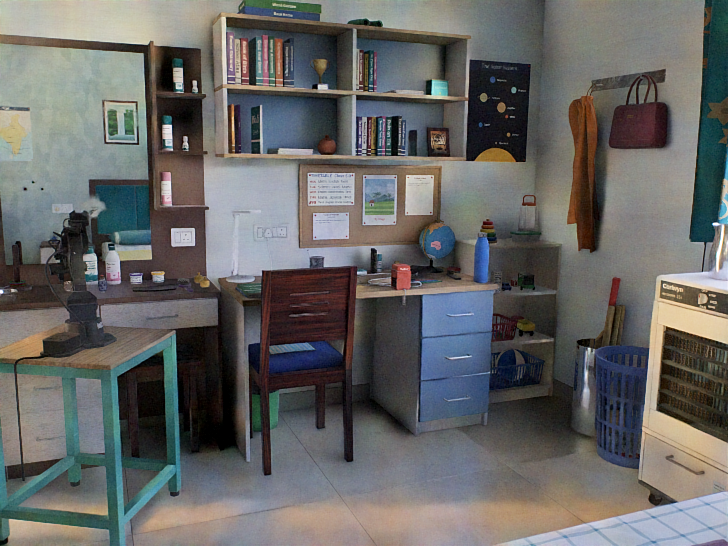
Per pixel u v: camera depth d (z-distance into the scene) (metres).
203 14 3.210
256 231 3.463
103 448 2.939
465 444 3.267
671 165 3.102
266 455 2.901
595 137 3.431
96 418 2.908
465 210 3.912
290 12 3.151
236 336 3.110
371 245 3.708
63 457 2.882
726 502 1.761
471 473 2.963
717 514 1.700
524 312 4.154
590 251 3.548
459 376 3.384
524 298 4.141
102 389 2.198
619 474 2.973
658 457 2.618
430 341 3.284
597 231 3.580
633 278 3.357
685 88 3.008
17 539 2.405
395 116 3.497
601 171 3.530
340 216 3.614
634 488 2.846
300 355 3.016
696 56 2.946
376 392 3.818
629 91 3.217
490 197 3.961
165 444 3.220
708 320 2.372
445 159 3.545
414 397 3.355
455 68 3.610
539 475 2.953
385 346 3.664
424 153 3.749
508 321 4.124
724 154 2.790
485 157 3.901
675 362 2.566
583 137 3.484
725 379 2.374
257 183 3.435
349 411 3.030
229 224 3.415
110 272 3.136
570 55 3.709
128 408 3.249
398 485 2.844
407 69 3.632
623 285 3.423
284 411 3.663
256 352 3.075
